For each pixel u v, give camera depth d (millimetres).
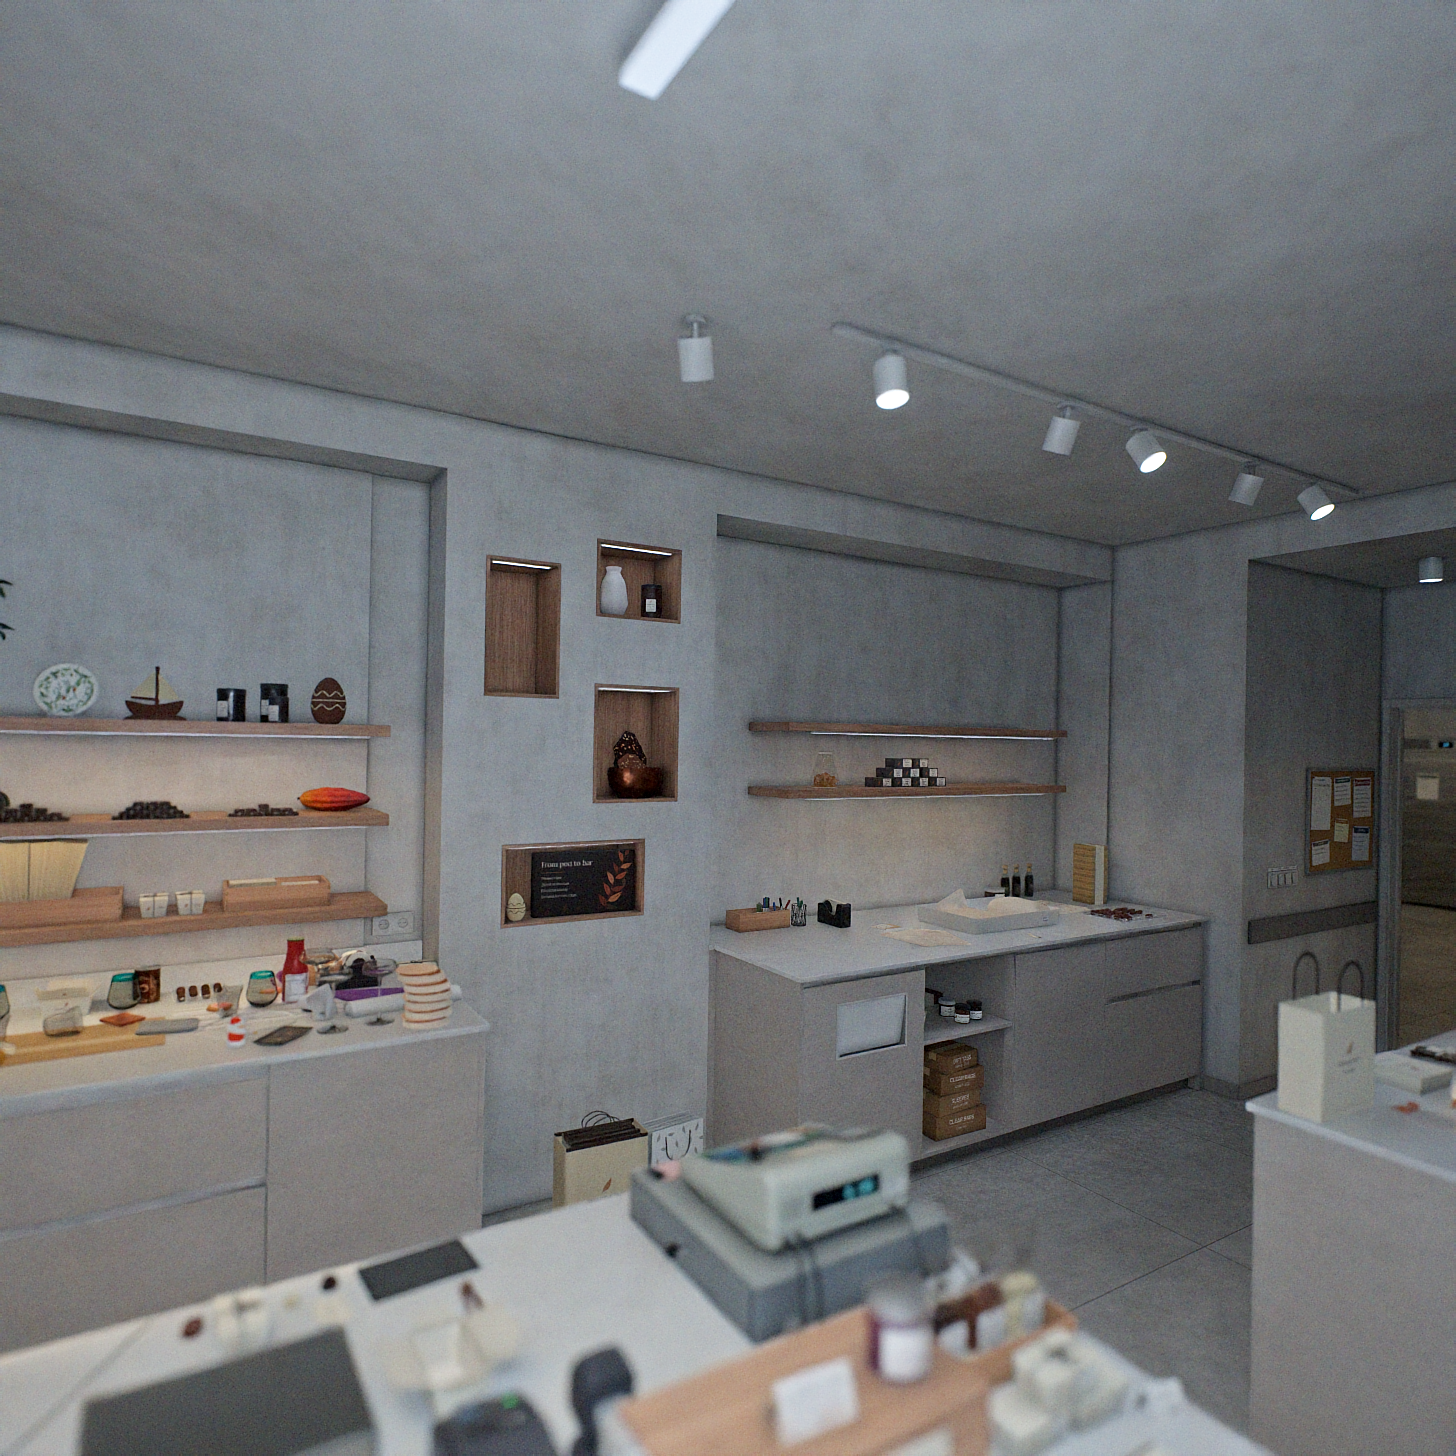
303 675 3346
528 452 3537
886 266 2281
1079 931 4432
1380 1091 2410
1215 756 4879
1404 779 10994
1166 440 3533
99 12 1517
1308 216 2036
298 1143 2573
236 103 1731
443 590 3398
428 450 3339
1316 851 5118
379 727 3182
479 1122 2842
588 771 3679
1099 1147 4150
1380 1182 2073
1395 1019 5503
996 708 5429
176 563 3135
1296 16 1482
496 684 3714
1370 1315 2086
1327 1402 2160
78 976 2990
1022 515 4721
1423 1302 2000
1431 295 2378
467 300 2498
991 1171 3898
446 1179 2790
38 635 2938
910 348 2727
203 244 2234
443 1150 2785
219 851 3210
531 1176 3569
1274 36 1524
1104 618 5444
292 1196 2566
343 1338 1231
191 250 2263
